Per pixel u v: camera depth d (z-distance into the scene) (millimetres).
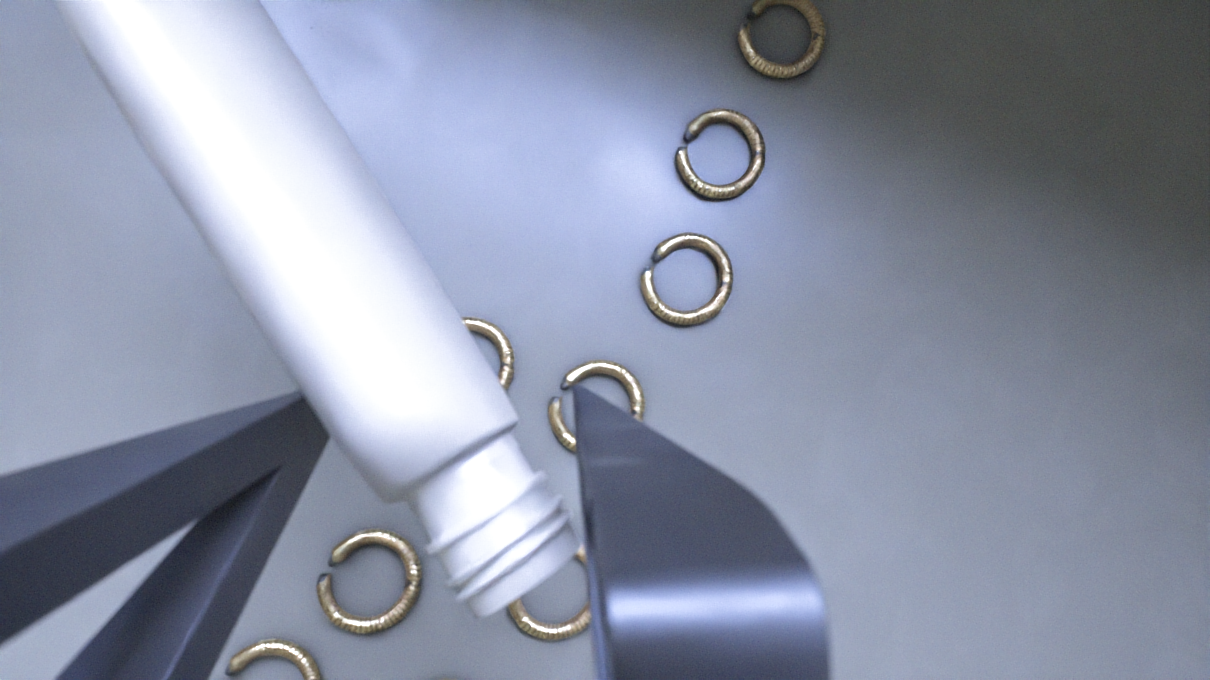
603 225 246
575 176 246
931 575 249
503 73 246
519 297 241
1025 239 262
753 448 245
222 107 118
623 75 250
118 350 226
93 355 225
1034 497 255
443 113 242
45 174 227
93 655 106
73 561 86
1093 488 258
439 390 120
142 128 118
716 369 246
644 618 68
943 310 257
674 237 244
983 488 253
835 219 255
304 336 115
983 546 252
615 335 243
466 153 242
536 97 246
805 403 249
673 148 250
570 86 248
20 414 221
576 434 136
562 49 249
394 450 117
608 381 242
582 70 249
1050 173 265
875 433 251
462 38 245
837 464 248
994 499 253
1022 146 265
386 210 139
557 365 240
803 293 252
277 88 129
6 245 224
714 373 246
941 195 260
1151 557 258
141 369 226
